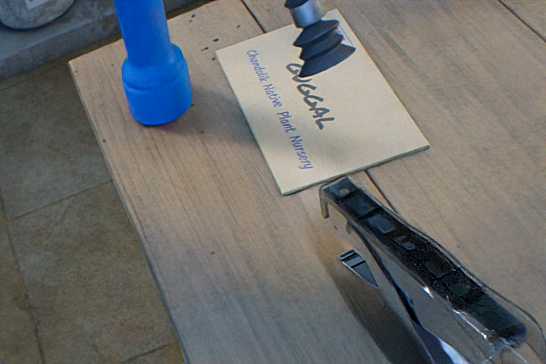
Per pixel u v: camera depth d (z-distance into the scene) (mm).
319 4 313
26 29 1907
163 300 456
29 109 1824
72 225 1572
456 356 363
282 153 476
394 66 496
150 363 1335
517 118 446
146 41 480
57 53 1895
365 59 502
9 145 1770
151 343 1358
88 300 1451
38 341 1430
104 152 527
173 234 467
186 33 573
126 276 1458
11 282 1529
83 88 570
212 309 428
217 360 409
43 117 1793
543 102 447
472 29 496
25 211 1633
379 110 474
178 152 505
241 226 456
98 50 591
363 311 402
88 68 582
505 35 485
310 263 428
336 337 398
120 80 563
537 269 389
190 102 524
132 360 1349
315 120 484
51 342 1419
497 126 446
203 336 420
